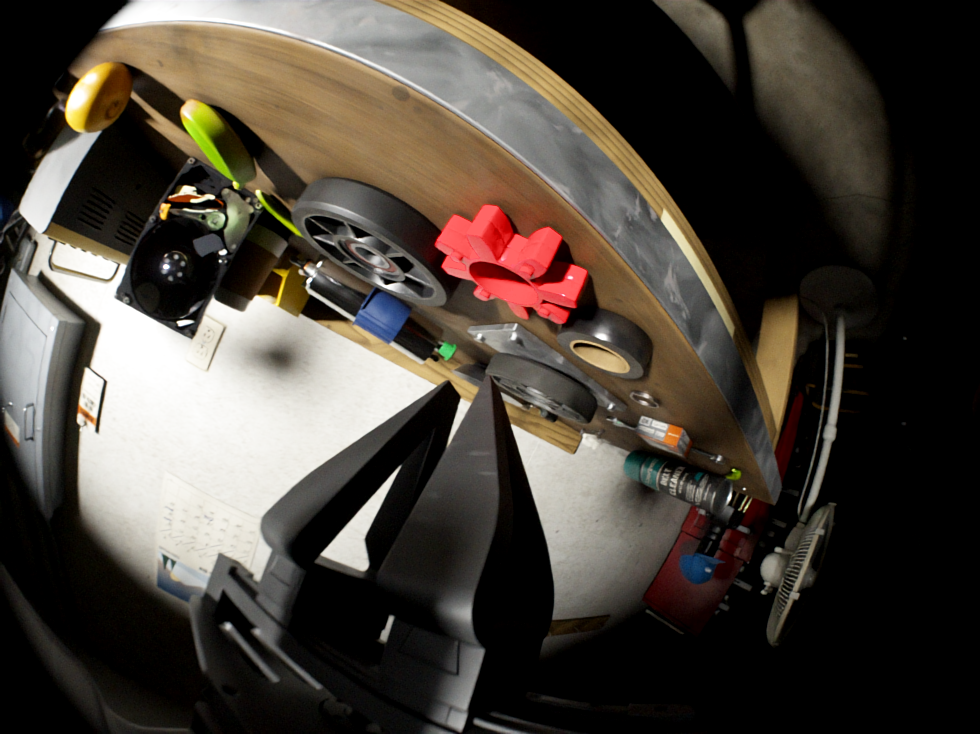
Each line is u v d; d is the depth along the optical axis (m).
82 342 0.341
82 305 0.326
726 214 0.580
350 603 0.073
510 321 0.277
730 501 1.051
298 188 0.181
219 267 0.223
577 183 0.103
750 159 0.388
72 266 0.281
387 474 0.089
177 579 0.500
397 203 0.151
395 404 0.714
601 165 0.107
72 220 0.081
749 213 0.522
